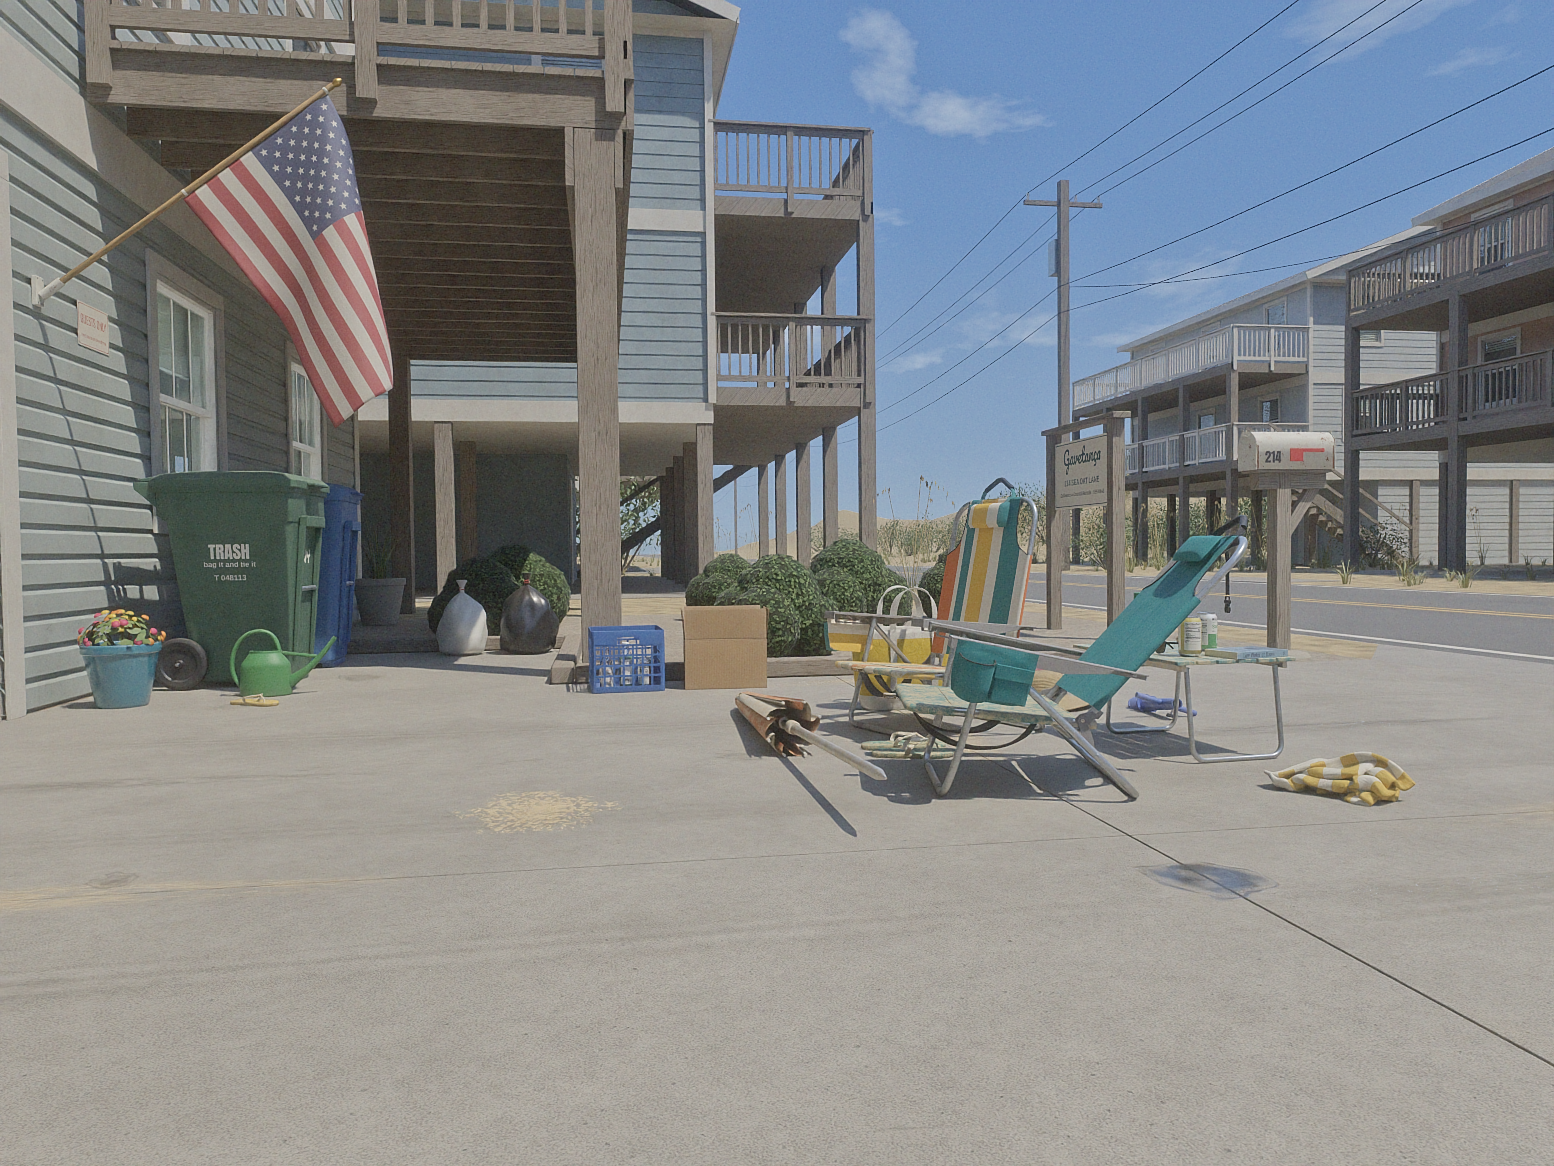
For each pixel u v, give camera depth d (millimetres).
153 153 5584
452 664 6021
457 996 1505
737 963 1614
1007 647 2583
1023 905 1861
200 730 3831
